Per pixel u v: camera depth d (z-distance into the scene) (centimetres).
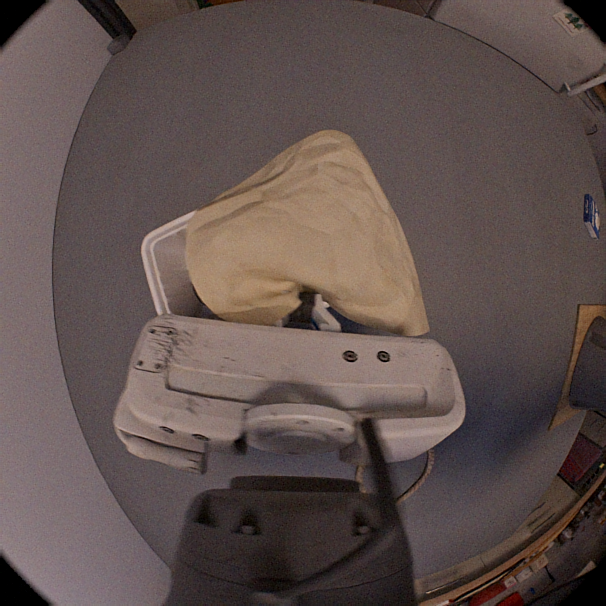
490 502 36.4
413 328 21.6
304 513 6.0
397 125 27.3
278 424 10.9
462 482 34.4
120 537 28.0
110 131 25.9
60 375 29.1
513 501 37.6
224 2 79.2
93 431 31.6
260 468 32.3
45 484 15.9
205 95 26.1
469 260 29.5
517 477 35.8
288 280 18.6
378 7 23.1
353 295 18.8
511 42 21.8
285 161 22.8
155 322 14.5
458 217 28.8
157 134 26.6
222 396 12.1
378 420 10.9
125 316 29.4
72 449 27.0
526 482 36.7
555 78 23.3
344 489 8.4
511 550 39.0
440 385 13.5
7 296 17.4
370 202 19.0
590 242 29.5
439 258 29.4
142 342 13.3
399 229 20.8
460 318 30.4
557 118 25.7
